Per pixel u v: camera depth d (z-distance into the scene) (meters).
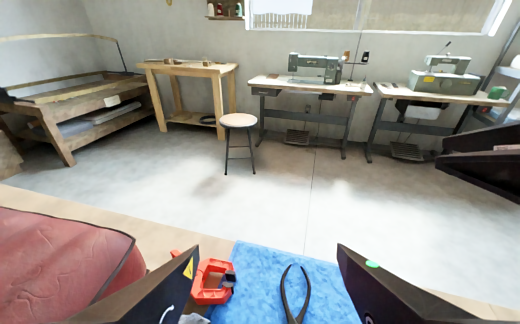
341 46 2.314
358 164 2.327
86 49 2.925
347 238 1.491
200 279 0.337
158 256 0.396
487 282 1.246
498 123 1.912
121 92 2.577
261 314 0.315
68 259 0.256
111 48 3.028
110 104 2.486
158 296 0.080
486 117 2.068
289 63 2.188
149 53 2.921
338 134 2.828
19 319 0.206
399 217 1.671
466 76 1.872
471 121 2.364
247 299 0.332
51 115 1.949
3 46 2.172
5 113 2.170
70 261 0.256
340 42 2.298
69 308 0.233
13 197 0.522
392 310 0.073
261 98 2.486
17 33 2.254
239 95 2.901
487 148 0.193
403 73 2.296
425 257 1.377
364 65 2.350
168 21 2.640
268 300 0.332
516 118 1.869
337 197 1.857
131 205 1.722
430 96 1.850
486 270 1.310
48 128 1.932
